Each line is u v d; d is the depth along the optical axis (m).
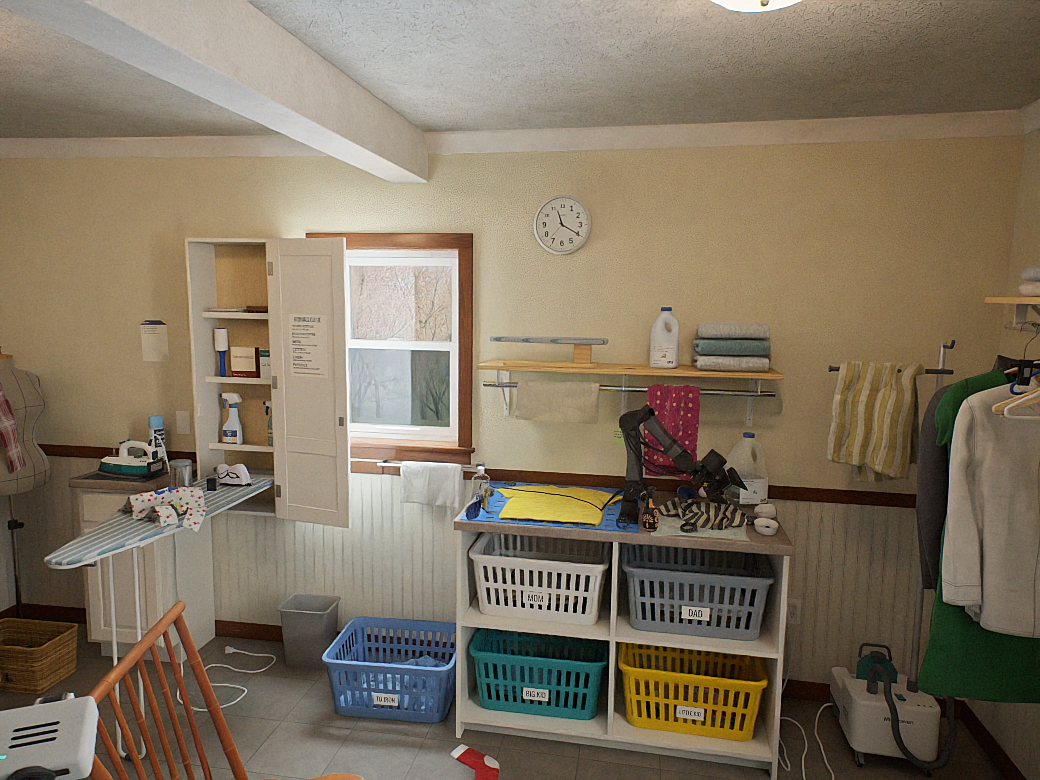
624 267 3.039
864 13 1.760
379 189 3.187
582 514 2.731
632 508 2.721
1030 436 1.957
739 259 2.951
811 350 2.949
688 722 2.716
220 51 1.626
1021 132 2.706
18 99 2.704
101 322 3.530
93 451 3.624
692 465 2.602
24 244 3.546
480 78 2.291
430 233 3.154
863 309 2.892
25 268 3.564
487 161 3.083
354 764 2.674
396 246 3.190
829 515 3.026
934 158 2.776
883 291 2.870
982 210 2.771
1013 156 2.729
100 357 3.558
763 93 2.433
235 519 3.546
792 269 2.920
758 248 2.932
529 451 3.226
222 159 3.302
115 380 3.561
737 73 2.219
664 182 2.963
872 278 2.871
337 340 3.007
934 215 2.802
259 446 3.326
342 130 2.262
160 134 3.228
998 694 2.126
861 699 2.675
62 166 3.452
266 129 3.072
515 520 2.683
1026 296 2.123
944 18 1.797
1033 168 2.645
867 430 2.560
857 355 2.920
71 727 0.745
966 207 2.779
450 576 3.379
